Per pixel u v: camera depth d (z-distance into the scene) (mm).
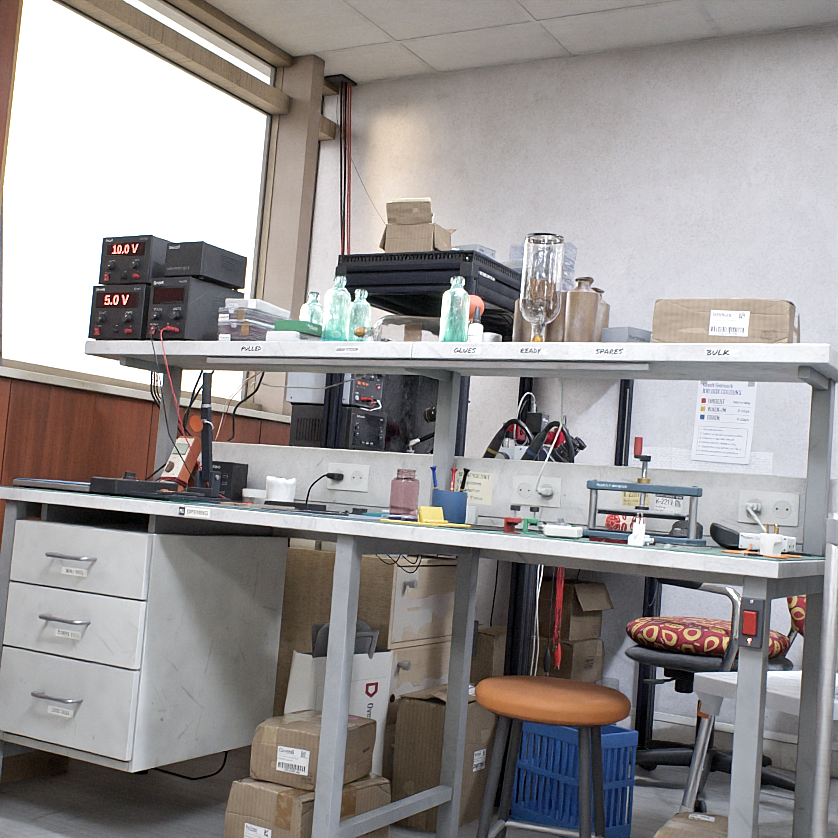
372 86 5057
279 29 4565
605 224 4457
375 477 2914
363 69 4922
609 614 4298
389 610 2966
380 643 2969
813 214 4075
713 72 4304
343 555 2287
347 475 2951
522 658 3089
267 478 2806
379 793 2502
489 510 2749
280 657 3117
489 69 4777
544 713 2110
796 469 4018
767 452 4071
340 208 4973
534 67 4675
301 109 4790
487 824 2168
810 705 2329
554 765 3125
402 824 2882
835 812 3381
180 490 3008
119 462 3781
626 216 4418
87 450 3657
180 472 3010
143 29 4073
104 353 3073
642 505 2288
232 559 2781
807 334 4045
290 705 2720
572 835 2313
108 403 3728
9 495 2738
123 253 3102
